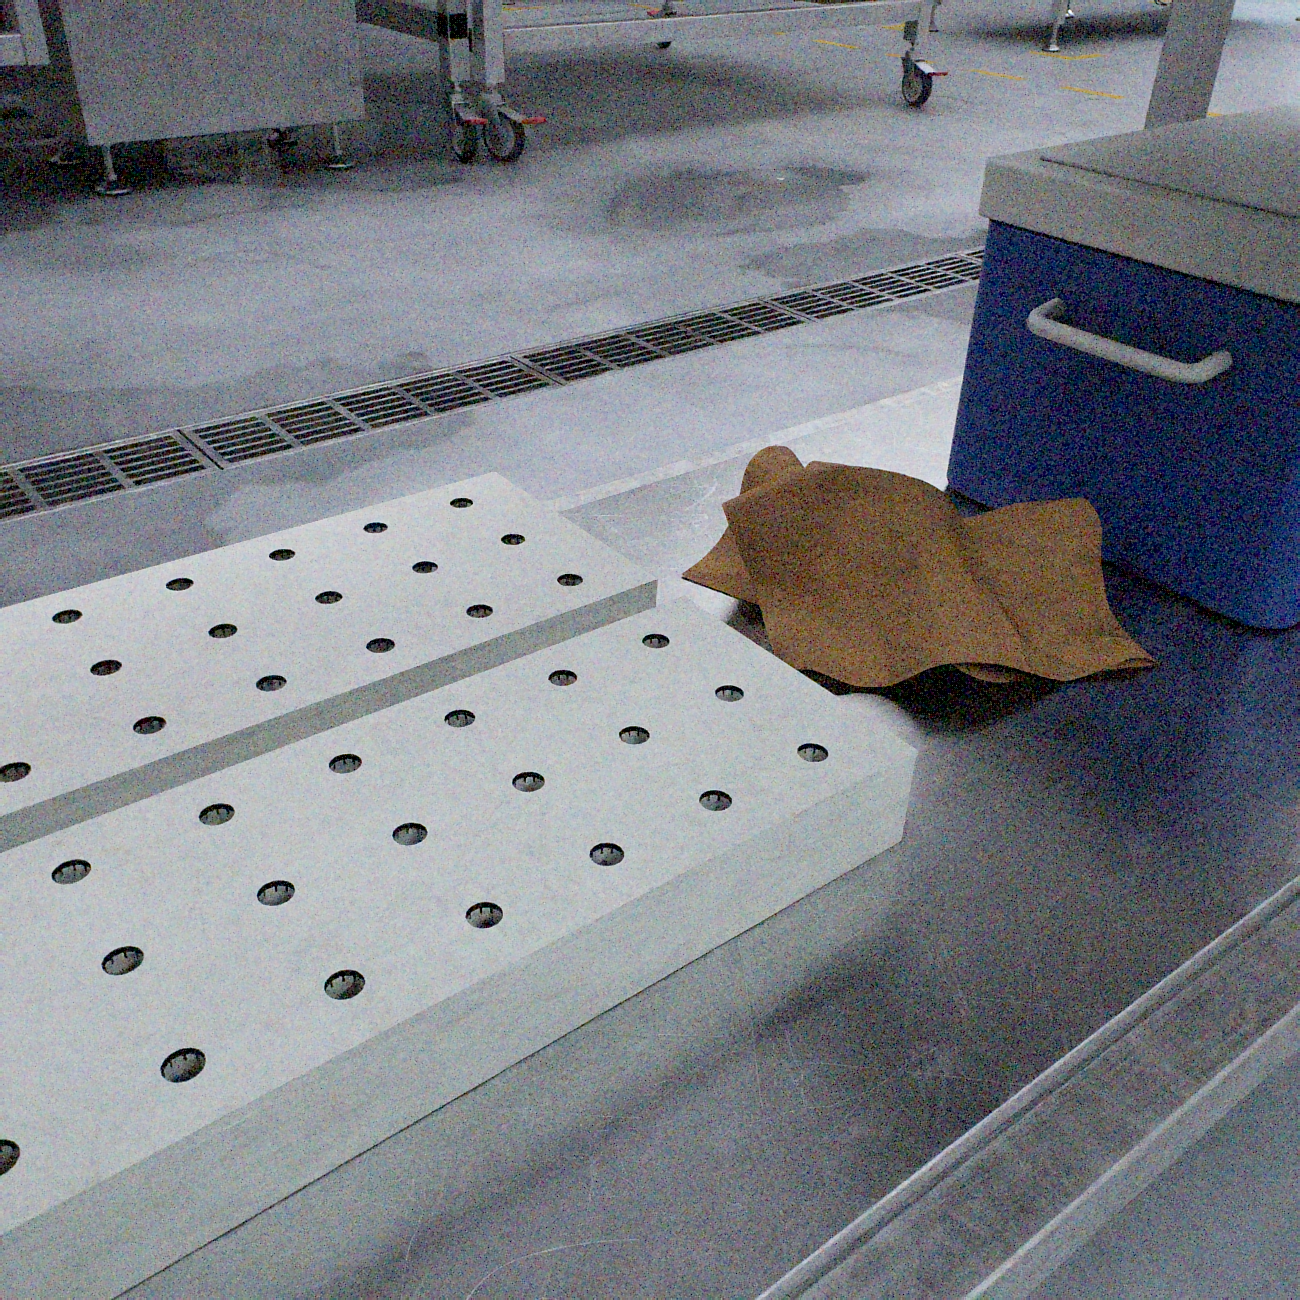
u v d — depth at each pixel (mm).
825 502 803
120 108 2510
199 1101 433
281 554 758
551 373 1864
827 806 581
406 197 2678
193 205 2564
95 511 1454
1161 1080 538
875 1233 476
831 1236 461
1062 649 793
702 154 3113
